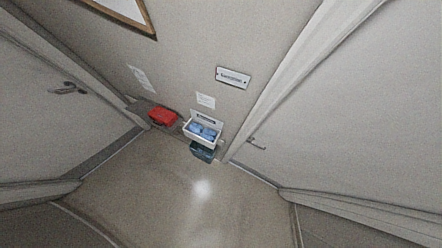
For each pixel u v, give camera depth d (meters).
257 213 1.358
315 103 0.456
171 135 1.931
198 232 1.231
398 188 0.639
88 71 1.100
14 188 1.136
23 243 0.988
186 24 0.382
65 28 0.787
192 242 1.194
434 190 0.577
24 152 1.120
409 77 0.345
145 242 1.193
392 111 0.405
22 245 0.977
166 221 1.267
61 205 1.332
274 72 0.351
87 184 1.468
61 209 1.293
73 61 1.014
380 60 0.333
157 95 0.920
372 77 0.358
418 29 0.297
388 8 0.287
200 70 0.494
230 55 0.383
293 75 0.335
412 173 0.550
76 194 1.418
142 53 0.603
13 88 0.966
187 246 1.181
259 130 0.749
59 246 1.014
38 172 1.235
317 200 1.046
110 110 1.409
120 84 1.119
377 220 0.784
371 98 0.393
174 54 0.499
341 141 0.547
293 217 1.372
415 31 0.299
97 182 1.476
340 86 0.391
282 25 0.284
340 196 0.915
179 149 1.779
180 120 1.027
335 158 0.645
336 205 0.931
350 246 0.959
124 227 1.250
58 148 1.236
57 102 1.101
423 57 0.320
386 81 0.358
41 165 1.222
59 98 1.099
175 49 0.476
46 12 0.754
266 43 0.317
